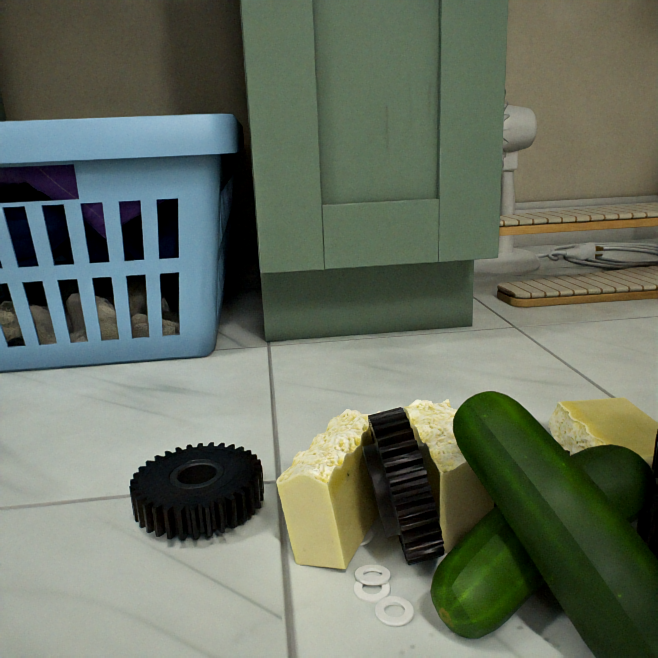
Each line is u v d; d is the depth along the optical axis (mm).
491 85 616
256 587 339
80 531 395
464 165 635
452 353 683
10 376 670
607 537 264
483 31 600
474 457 306
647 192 1292
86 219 626
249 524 395
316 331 752
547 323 773
